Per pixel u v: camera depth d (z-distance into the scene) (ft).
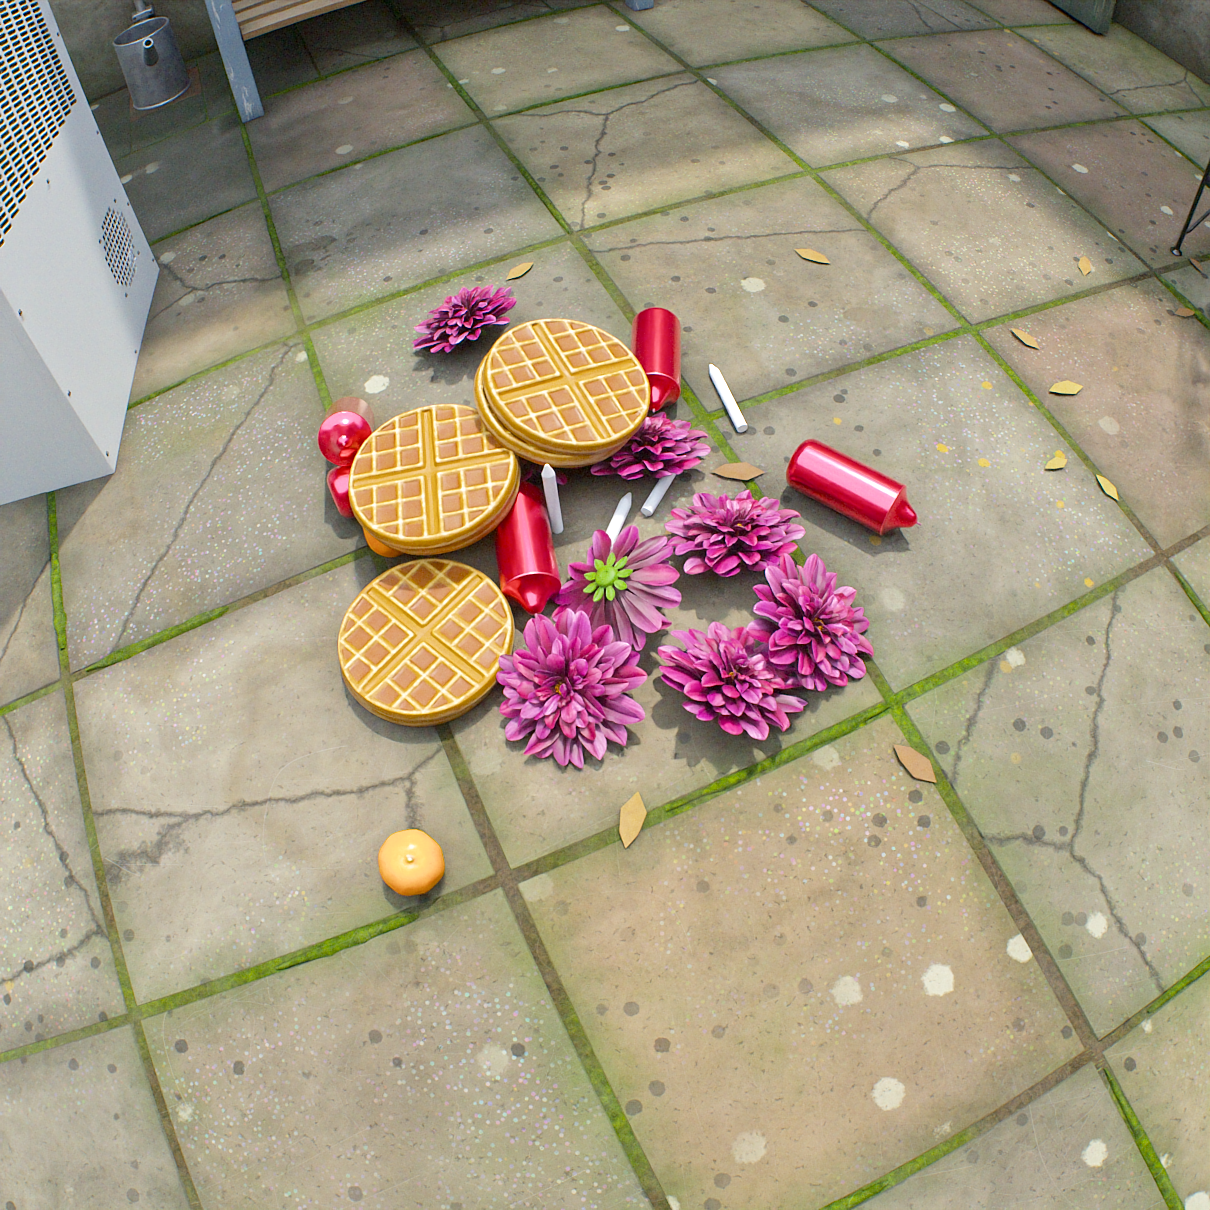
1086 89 5.114
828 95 4.941
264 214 4.573
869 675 3.038
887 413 3.607
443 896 2.726
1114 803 2.739
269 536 3.435
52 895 2.720
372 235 4.364
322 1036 2.498
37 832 2.839
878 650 3.079
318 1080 2.426
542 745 2.899
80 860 2.788
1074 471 3.433
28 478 3.545
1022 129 4.775
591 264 4.143
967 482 3.420
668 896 2.698
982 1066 2.360
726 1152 2.294
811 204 4.334
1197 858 2.611
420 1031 2.507
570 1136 2.337
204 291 4.252
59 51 3.119
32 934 2.645
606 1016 2.520
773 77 5.065
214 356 3.986
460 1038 2.495
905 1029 2.442
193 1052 2.460
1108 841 2.676
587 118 4.846
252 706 3.073
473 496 3.081
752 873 2.721
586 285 4.060
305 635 3.208
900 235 4.196
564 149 4.676
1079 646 3.039
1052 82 5.138
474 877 2.752
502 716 3.020
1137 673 2.970
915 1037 2.427
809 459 3.261
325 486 3.542
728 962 2.586
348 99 5.193
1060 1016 2.410
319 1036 2.497
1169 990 2.406
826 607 2.962
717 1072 2.419
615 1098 2.396
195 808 2.885
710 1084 2.401
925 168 4.514
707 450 3.399
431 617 3.075
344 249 4.321
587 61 5.245
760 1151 2.289
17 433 3.319
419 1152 2.316
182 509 3.532
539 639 2.962
